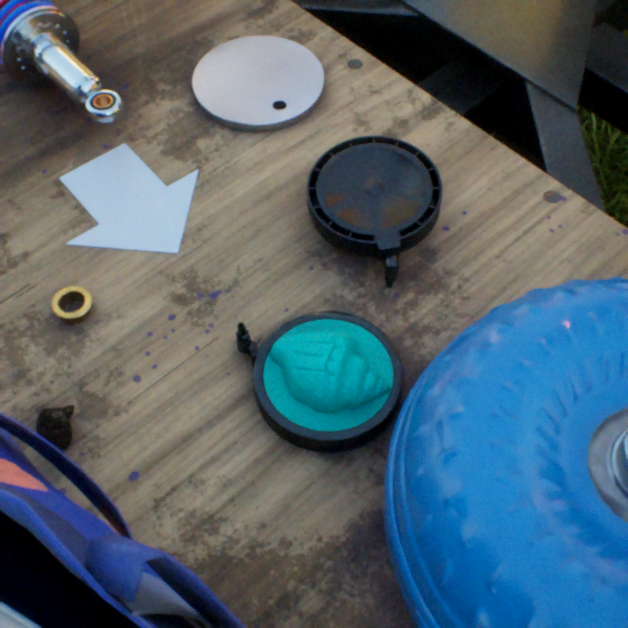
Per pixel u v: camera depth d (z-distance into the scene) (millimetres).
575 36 995
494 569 454
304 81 825
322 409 613
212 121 810
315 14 1042
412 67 1093
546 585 444
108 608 557
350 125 805
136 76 846
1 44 791
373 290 699
